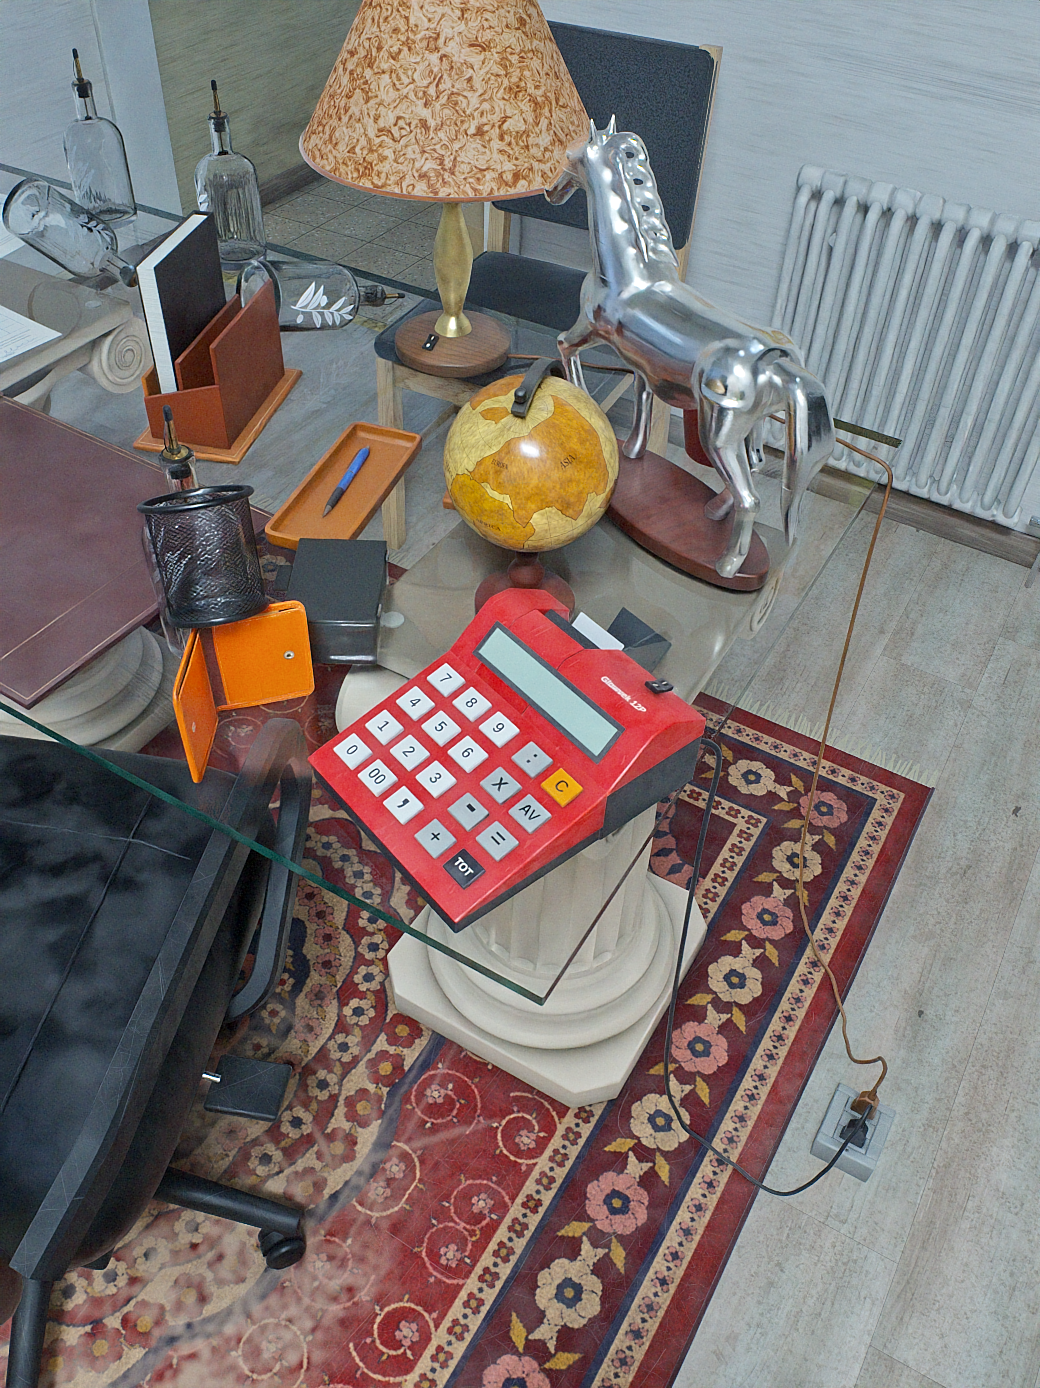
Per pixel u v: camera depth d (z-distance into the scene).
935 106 1.995
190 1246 1.401
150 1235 1.408
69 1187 0.766
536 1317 1.359
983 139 1.988
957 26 1.899
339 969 1.688
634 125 2.070
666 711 0.899
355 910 1.762
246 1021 1.622
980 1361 1.342
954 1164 1.515
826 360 2.350
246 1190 1.453
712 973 1.706
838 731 2.078
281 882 1.172
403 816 0.892
